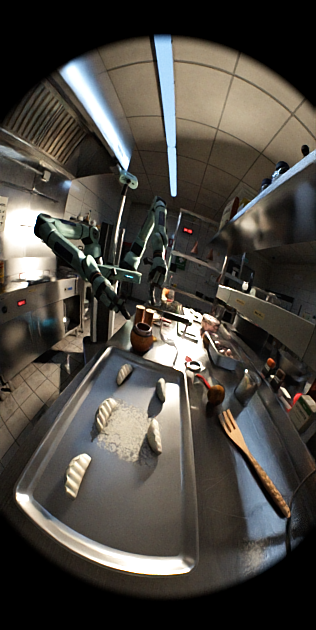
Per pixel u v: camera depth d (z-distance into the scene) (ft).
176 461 0.538
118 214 2.761
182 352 1.672
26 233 2.399
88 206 5.314
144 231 2.776
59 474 0.258
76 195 4.144
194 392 1.092
